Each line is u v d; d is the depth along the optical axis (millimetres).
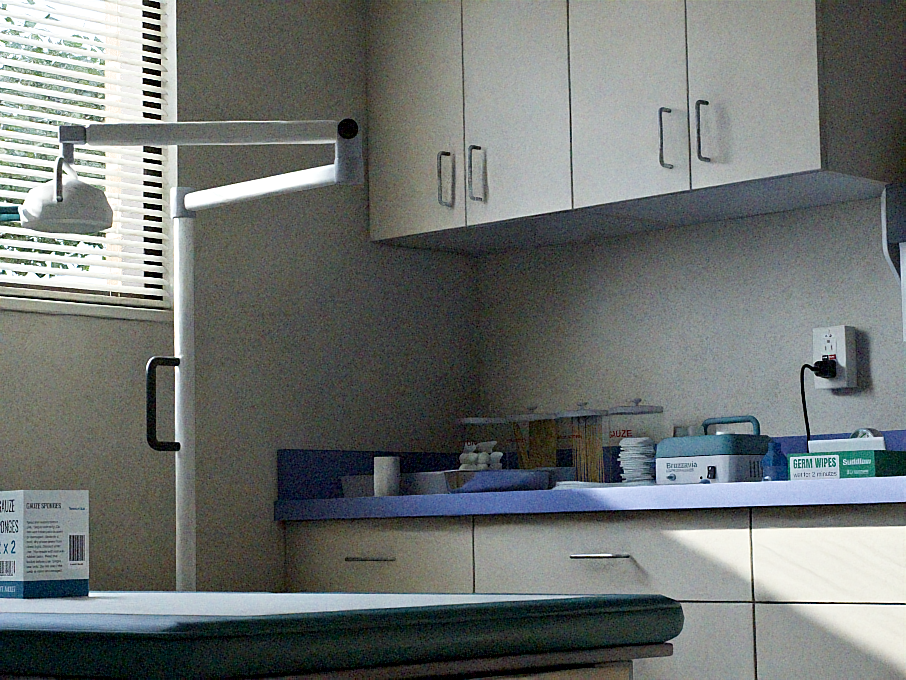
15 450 3558
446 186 4074
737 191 3675
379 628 1813
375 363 4209
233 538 3897
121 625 1707
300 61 4122
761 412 3925
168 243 3875
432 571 3710
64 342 3650
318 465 4043
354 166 3128
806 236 3877
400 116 4175
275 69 4071
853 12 3578
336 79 4192
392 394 4237
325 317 4117
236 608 1945
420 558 3733
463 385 4396
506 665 1947
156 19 3919
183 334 3384
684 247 4074
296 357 4051
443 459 4302
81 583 2514
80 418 3662
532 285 4346
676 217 3964
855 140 3551
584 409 4040
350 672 1800
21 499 2476
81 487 3652
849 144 3536
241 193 3298
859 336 3785
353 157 3129
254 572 3929
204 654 1665
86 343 3685
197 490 3843
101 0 3789
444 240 4209
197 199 3374
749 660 3225
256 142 3141
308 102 4129
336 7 4208
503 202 3966
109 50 3819
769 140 3544
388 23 4214
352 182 3142
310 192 4114
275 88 4067
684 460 3728
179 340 3385
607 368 4193
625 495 3378
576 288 4261
